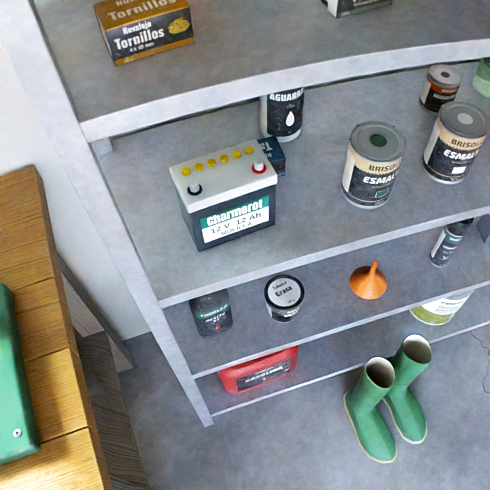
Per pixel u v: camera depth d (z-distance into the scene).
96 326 1.354
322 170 0.884
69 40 0.477
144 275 0.713
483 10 0.502
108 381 1.342
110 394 1.331
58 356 0.769
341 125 0.920
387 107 0.938
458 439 1.632
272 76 0.461
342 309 1.218
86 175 0.497
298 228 0.843
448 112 0.781
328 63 0.465
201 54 0.465
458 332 1.628
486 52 0.503
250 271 0.817
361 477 1.593
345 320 1.209
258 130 0.913
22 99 0.758
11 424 0.700
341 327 1.207
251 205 0.765
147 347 1.723
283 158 0.835
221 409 1.533
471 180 0.883
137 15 0.422
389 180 0.796
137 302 0.776
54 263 0.839
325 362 1.582
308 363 1.581
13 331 0.753
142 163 0.888
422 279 1.247
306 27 0.480
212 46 0.469
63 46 0.474
